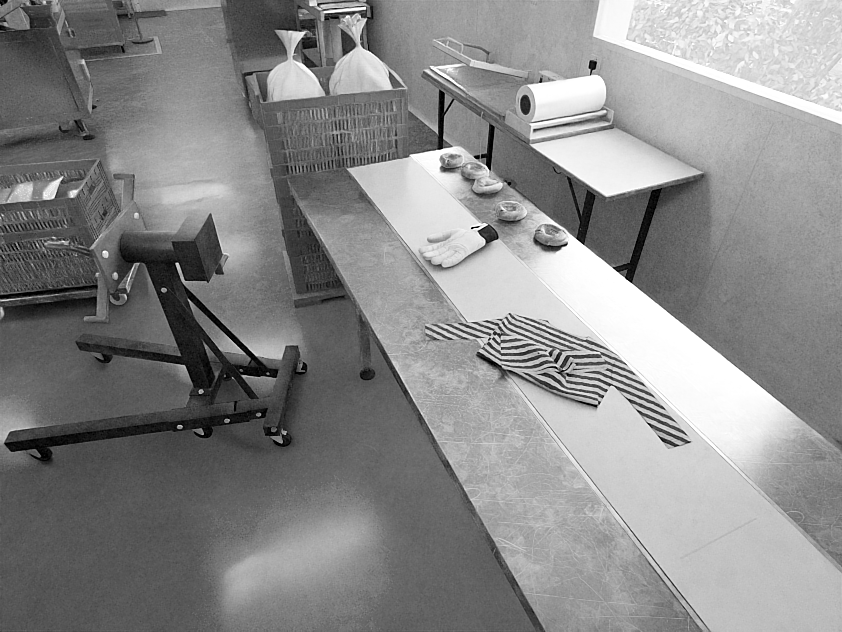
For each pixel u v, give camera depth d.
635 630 0.920
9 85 4.082
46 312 2.770
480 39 3.688
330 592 1.706
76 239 2.699
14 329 2.669
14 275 2.578
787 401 2.261
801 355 2.149
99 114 4.965
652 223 2.691
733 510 1.089
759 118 2.053
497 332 1.483
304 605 1.676
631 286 1.671
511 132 2.625
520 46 3.299
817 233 1.968
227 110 5.049
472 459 1.184
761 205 2.138
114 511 1.919
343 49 5.909
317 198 2.109
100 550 1.809
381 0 5.070
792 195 2.015
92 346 2.385
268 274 3.029
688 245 2.521
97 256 1.617
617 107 2.702
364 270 1.735
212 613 1.658
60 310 2.783
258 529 1.867
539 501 1.106
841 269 1.924
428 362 1.414
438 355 1.435
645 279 2.839
